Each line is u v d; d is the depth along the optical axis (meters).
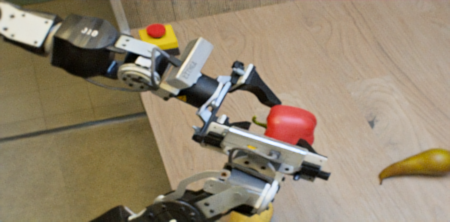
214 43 1.687
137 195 2.247
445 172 1.356
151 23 1.737
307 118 1.065
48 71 2.661
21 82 2.629
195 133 0.974
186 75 0.976
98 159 2.357
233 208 0.862
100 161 2.351
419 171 1.363
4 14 0.993
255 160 0.902
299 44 1.666
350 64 1.611
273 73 1.606
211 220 0.837
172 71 0.987
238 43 1.682
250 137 0.869
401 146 1.442
